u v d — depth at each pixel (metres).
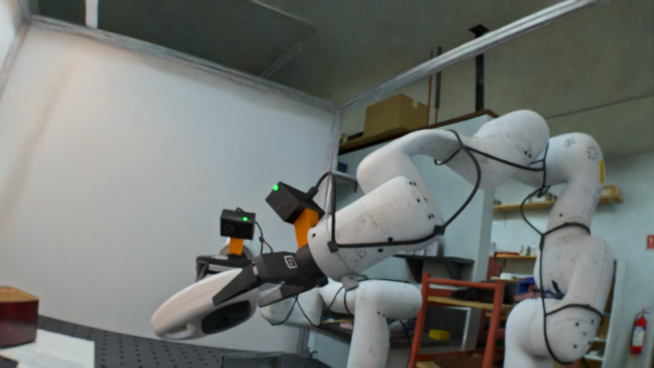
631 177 3.601
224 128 1.385
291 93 1.491
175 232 1.269
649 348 2.880
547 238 0.616
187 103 1.325
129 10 2.630
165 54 1.267
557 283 0.557
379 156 0.510
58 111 1.097
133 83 1.234
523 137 0.557
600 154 0.580
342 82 3.519
